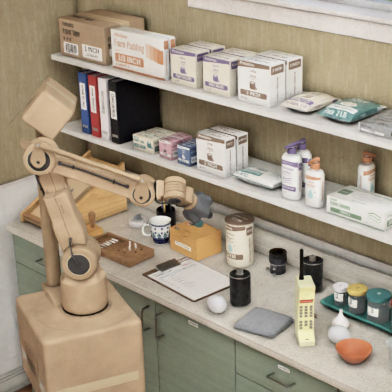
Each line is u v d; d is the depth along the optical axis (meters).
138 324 3.340
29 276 4.549
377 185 3.670
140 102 4.303
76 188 4.506
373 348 3.445
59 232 3.308
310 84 3.763
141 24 4.283
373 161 3.652
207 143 3.896
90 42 4.235
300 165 3.615
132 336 3.344
